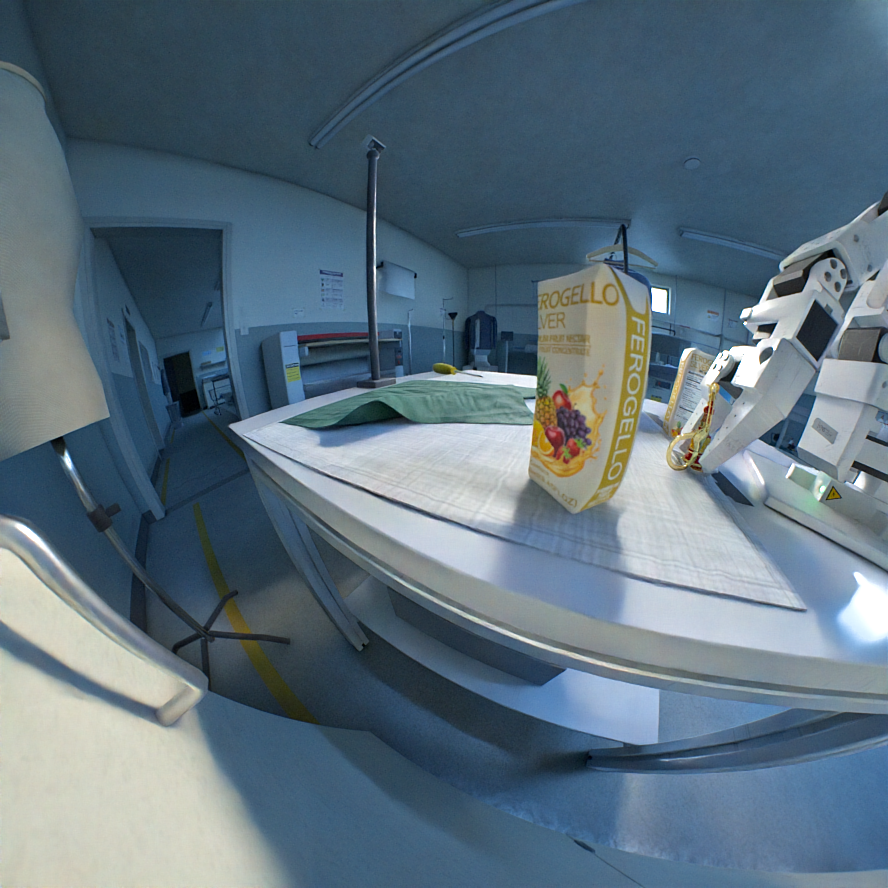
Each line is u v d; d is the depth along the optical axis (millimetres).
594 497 85
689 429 123
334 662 512
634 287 53
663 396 2482
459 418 221
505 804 157
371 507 105
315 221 1398
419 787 131
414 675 500
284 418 262
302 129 523
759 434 60
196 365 4744
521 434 184
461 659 390
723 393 179
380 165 1059
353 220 1712
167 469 1631
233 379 1350
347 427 210
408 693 447
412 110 539
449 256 3383
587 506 89
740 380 68
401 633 451
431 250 2941
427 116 593
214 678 336
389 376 2396
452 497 110
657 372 1136
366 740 220
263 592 701
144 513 835
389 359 2311
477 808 117
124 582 372
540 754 255
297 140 598
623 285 51
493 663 354
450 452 155
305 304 1702
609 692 251
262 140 489
